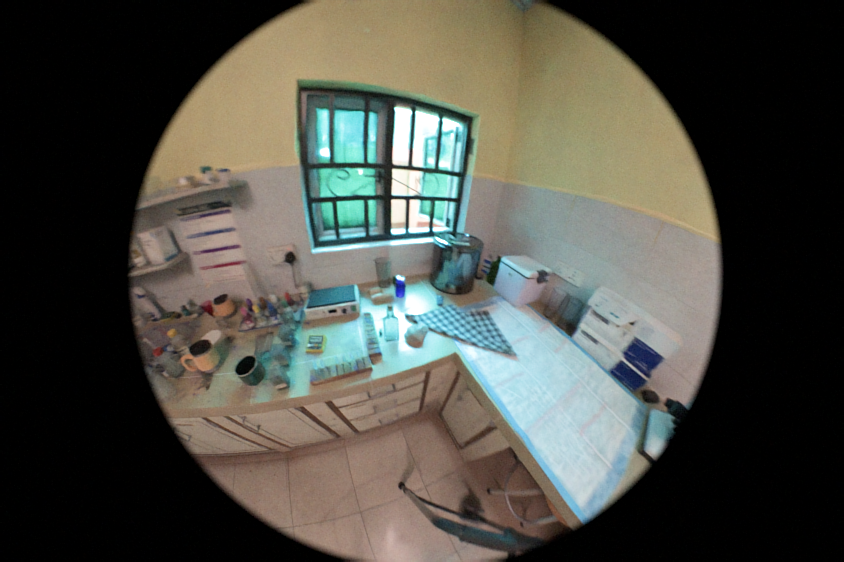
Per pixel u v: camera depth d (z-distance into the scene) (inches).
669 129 9.04
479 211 42.54
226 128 13.85
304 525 13.58
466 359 22.89
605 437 11.10
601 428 12.18
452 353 24.03
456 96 26.15
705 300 8.86
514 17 17.56
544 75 22.09
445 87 24.47
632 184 16.66
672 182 11.23
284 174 21.73
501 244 46.41
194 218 16.45
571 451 10.95
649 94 9.12
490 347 24.16
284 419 19.31
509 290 34.67
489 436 21.04
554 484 8.61
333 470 25.60
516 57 24.00
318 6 9.22
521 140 33.45
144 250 11.17
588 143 20.96
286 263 28.61
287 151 20.47
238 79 10.96
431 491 24.41
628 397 14.48
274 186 21.81
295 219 25.98
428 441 35.04
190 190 11.98
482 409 22.44
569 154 24.83
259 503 13.81
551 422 14.24
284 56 12.27
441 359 23.56
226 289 24.25
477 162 35.75
